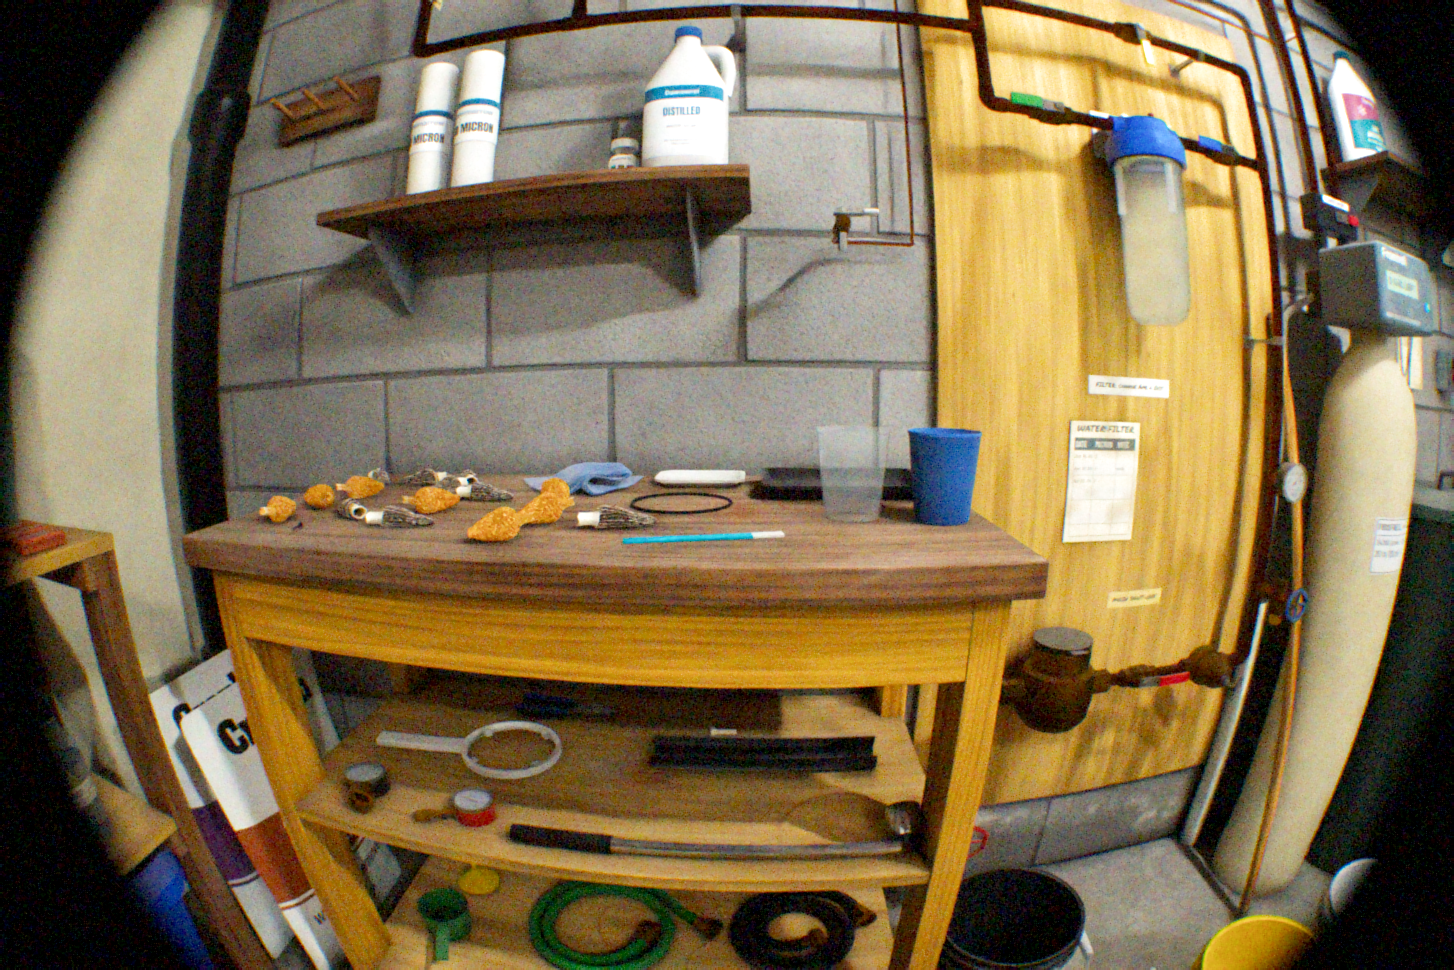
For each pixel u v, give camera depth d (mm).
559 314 1002
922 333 992
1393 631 767
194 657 1002
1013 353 972
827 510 753
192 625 1010
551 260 991
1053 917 809
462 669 586
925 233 969
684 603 538
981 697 576
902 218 967
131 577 839
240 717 763
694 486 911
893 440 1016
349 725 1124
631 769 840
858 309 990
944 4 888
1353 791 784
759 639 572
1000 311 964
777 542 611
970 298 963
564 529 657
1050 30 886
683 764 830
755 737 852
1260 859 791
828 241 976
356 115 934
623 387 1016
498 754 850
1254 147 817
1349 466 759
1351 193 841
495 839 657
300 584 581
